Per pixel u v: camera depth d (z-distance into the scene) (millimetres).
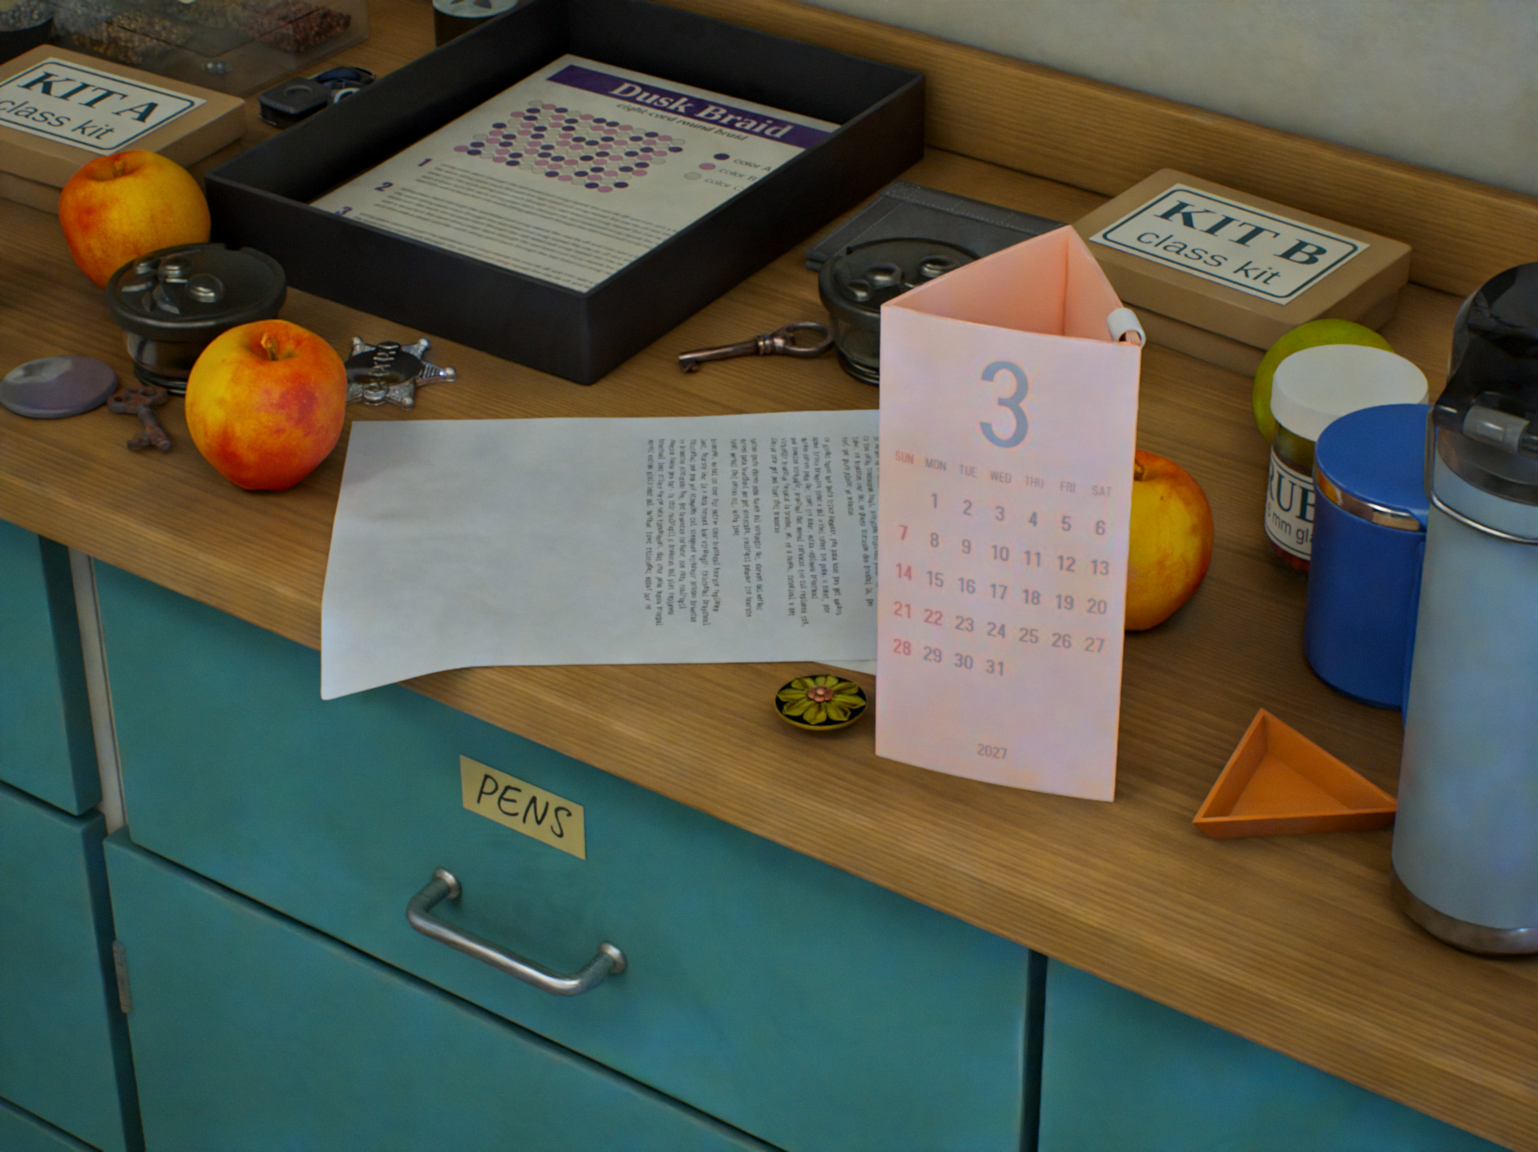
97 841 1733
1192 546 1403
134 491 1542
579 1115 1575
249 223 1707
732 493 1535
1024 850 1307
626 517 1515
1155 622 1425
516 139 1831
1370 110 1692
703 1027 1493
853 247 1645
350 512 1522
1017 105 1800
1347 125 1704
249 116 1889
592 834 1478
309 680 1549
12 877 1778
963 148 1834
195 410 1511
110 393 1613
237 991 1699
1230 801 1324
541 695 1404
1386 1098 1271
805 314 1683
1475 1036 1211
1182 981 1258
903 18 1839
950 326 1240
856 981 1419
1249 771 1342
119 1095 1816
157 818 1673
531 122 1849
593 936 1510
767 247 1722
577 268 1700
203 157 1796
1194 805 1331
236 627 1563
